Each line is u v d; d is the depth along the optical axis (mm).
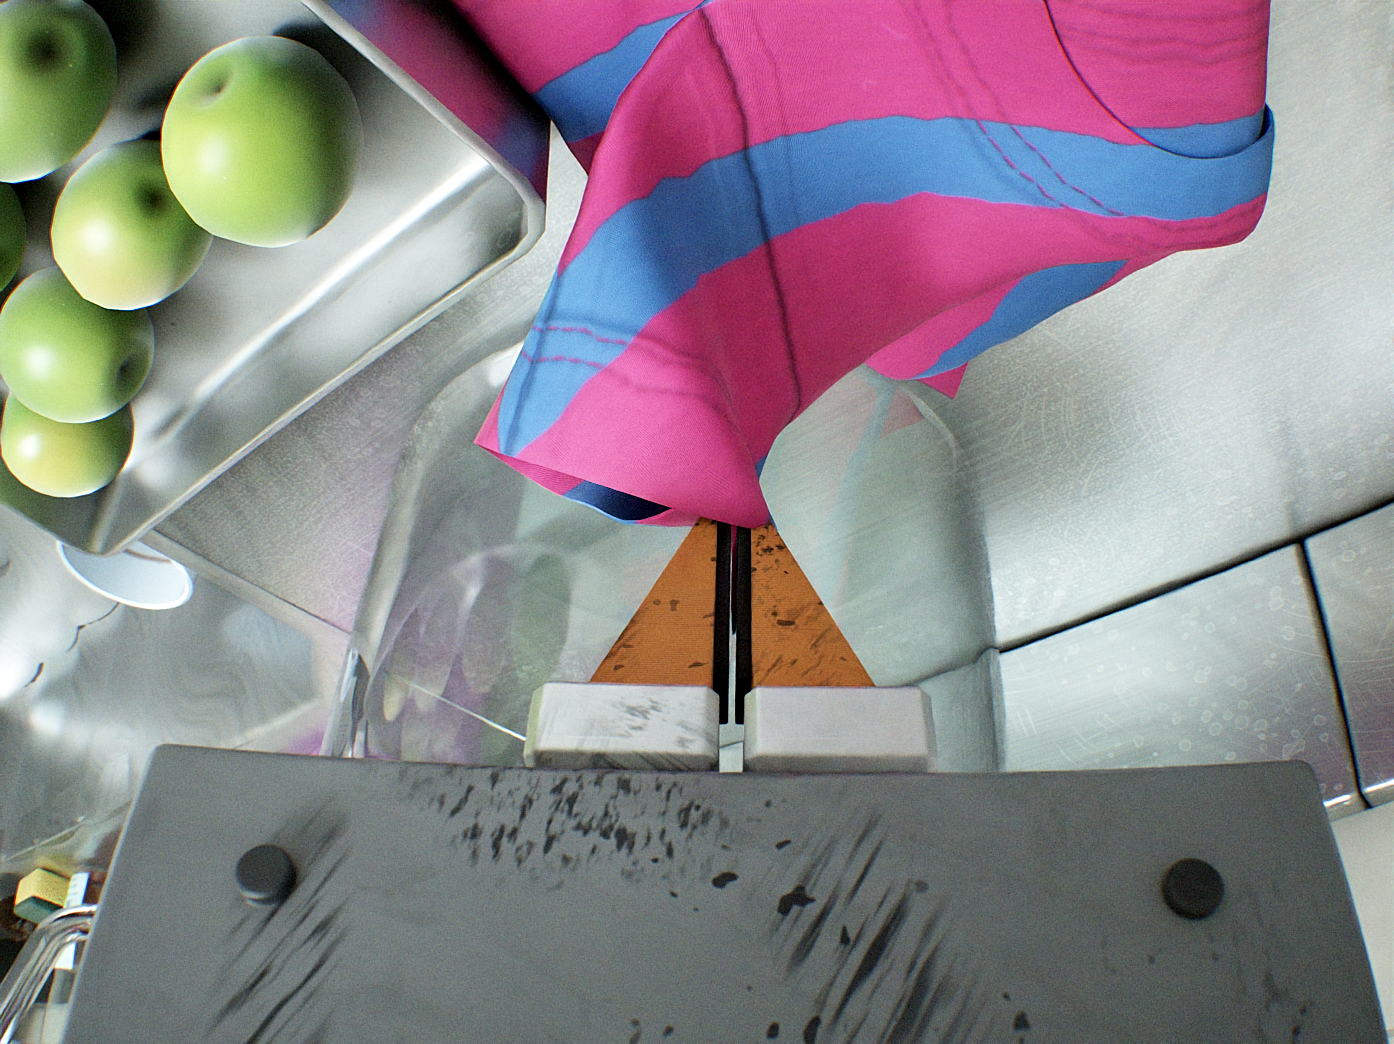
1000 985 93
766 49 180
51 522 288
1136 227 199
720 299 183
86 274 201
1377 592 287
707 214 184
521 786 109
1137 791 107
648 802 108
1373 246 224
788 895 100
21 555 726
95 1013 88
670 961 95
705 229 183
